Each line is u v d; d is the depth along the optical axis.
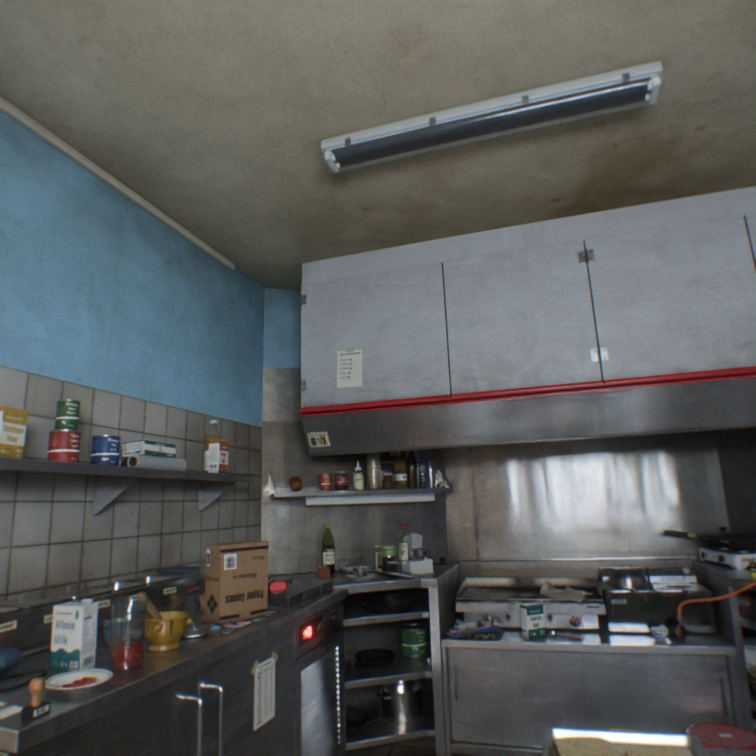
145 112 1.945
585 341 2.617
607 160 2.321
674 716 2.448
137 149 2.150
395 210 2.693
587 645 2.605
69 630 1.374
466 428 2.783
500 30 1.645
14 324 1.823
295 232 2.881
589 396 2.568
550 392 2.640
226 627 1.849
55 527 1.898
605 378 2.553
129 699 1.261
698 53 1.736
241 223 2.767
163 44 1.652
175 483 2.552
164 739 1.393
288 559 3.263
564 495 3.439
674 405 2.477
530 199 2.624
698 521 3.167
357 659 2.943
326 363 3.040
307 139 2.137
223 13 1.553
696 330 2.466
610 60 1.768
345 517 3.433
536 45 1.704
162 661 1.456
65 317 2.035
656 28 1.638
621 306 2.596
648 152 2.268
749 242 2.468
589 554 3.321
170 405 2.576
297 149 2.196
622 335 2.568
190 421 2.710
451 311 2.868
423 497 3.480
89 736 1.173
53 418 1.940
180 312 2.719
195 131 2.061
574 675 2.636
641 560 3.208
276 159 2.256
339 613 2.592
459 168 2.360
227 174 2.346
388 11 1.569
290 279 3.487
